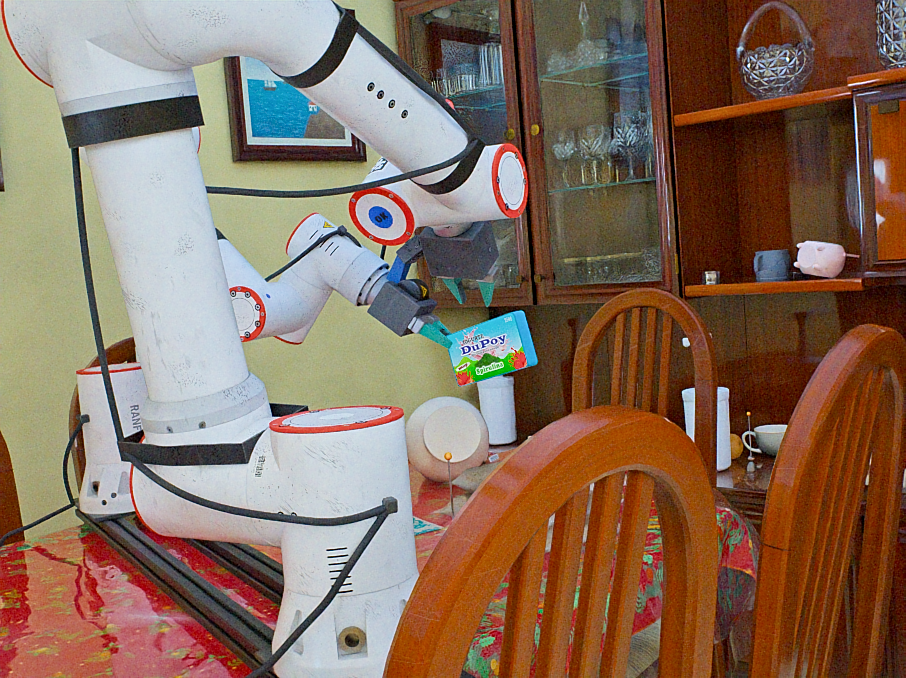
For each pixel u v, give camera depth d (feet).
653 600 3.929
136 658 3.365
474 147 3.339
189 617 3.730
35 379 7.706
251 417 2.985
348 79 2.840
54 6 2.640
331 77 2.805
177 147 2.816
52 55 2.705
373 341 10.007
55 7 2.639
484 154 3.458
